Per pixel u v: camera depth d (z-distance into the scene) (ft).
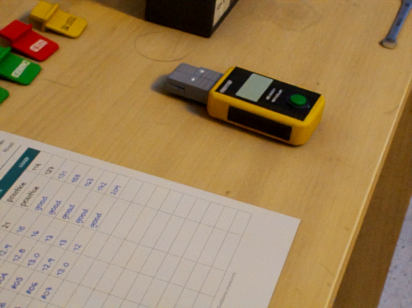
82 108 2.857
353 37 3.384
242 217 2.524
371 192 2.783
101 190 2.553
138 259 2.354
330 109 2.994
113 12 3.350
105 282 2.279
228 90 2.849
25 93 2.889
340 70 3.192
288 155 2.774
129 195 2.549
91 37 3.196
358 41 3.365
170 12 3.266
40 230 2.402
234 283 2.322
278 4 3.528
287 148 2.802
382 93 3.102
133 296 2.252
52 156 2.650
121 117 2.841
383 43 3.350
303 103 2.813
